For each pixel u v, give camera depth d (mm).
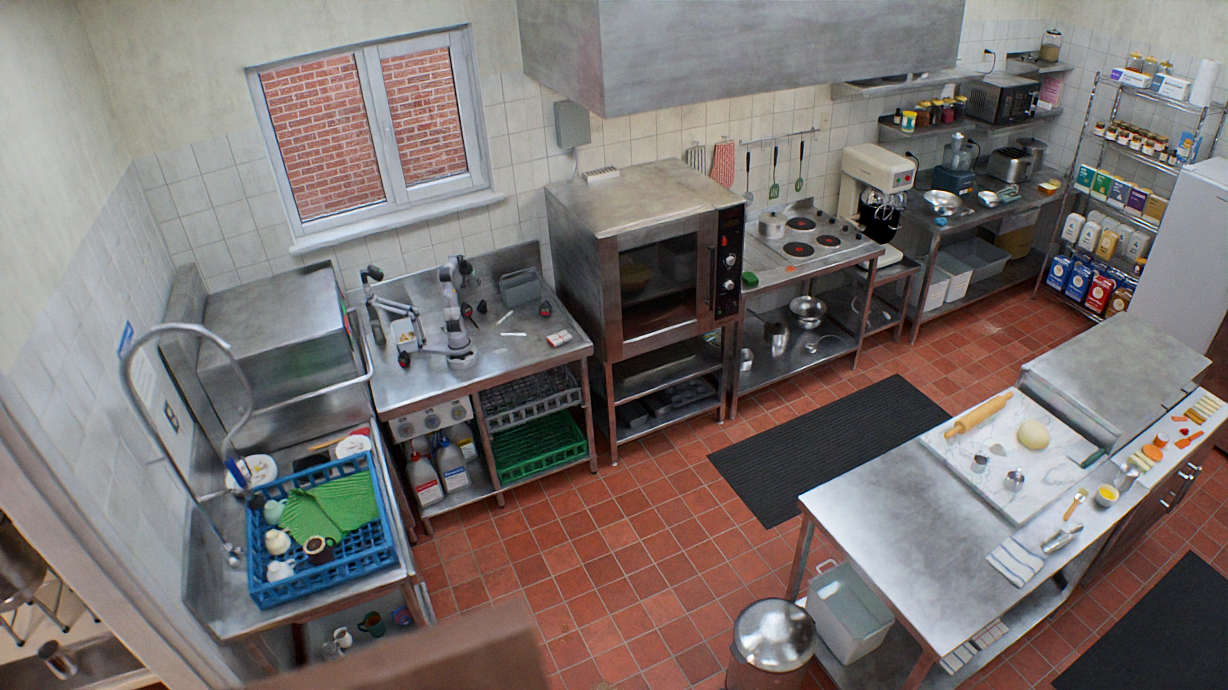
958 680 2271
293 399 2430
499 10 2723
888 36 2565
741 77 2378
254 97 2526
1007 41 4163
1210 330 3294
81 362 1528
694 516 3308
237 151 2541
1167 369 2418
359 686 603
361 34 2529
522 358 3010
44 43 1646
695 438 3765
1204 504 3000
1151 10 3532
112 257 1934
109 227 1959
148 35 2155
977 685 2426
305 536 2188
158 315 2268
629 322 3329
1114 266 4031
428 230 3128
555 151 3202
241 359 2310
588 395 3242
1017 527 2023
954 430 2331
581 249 2987
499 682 695
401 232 3070
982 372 4073
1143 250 4005
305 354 2421
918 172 4416
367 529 2213
